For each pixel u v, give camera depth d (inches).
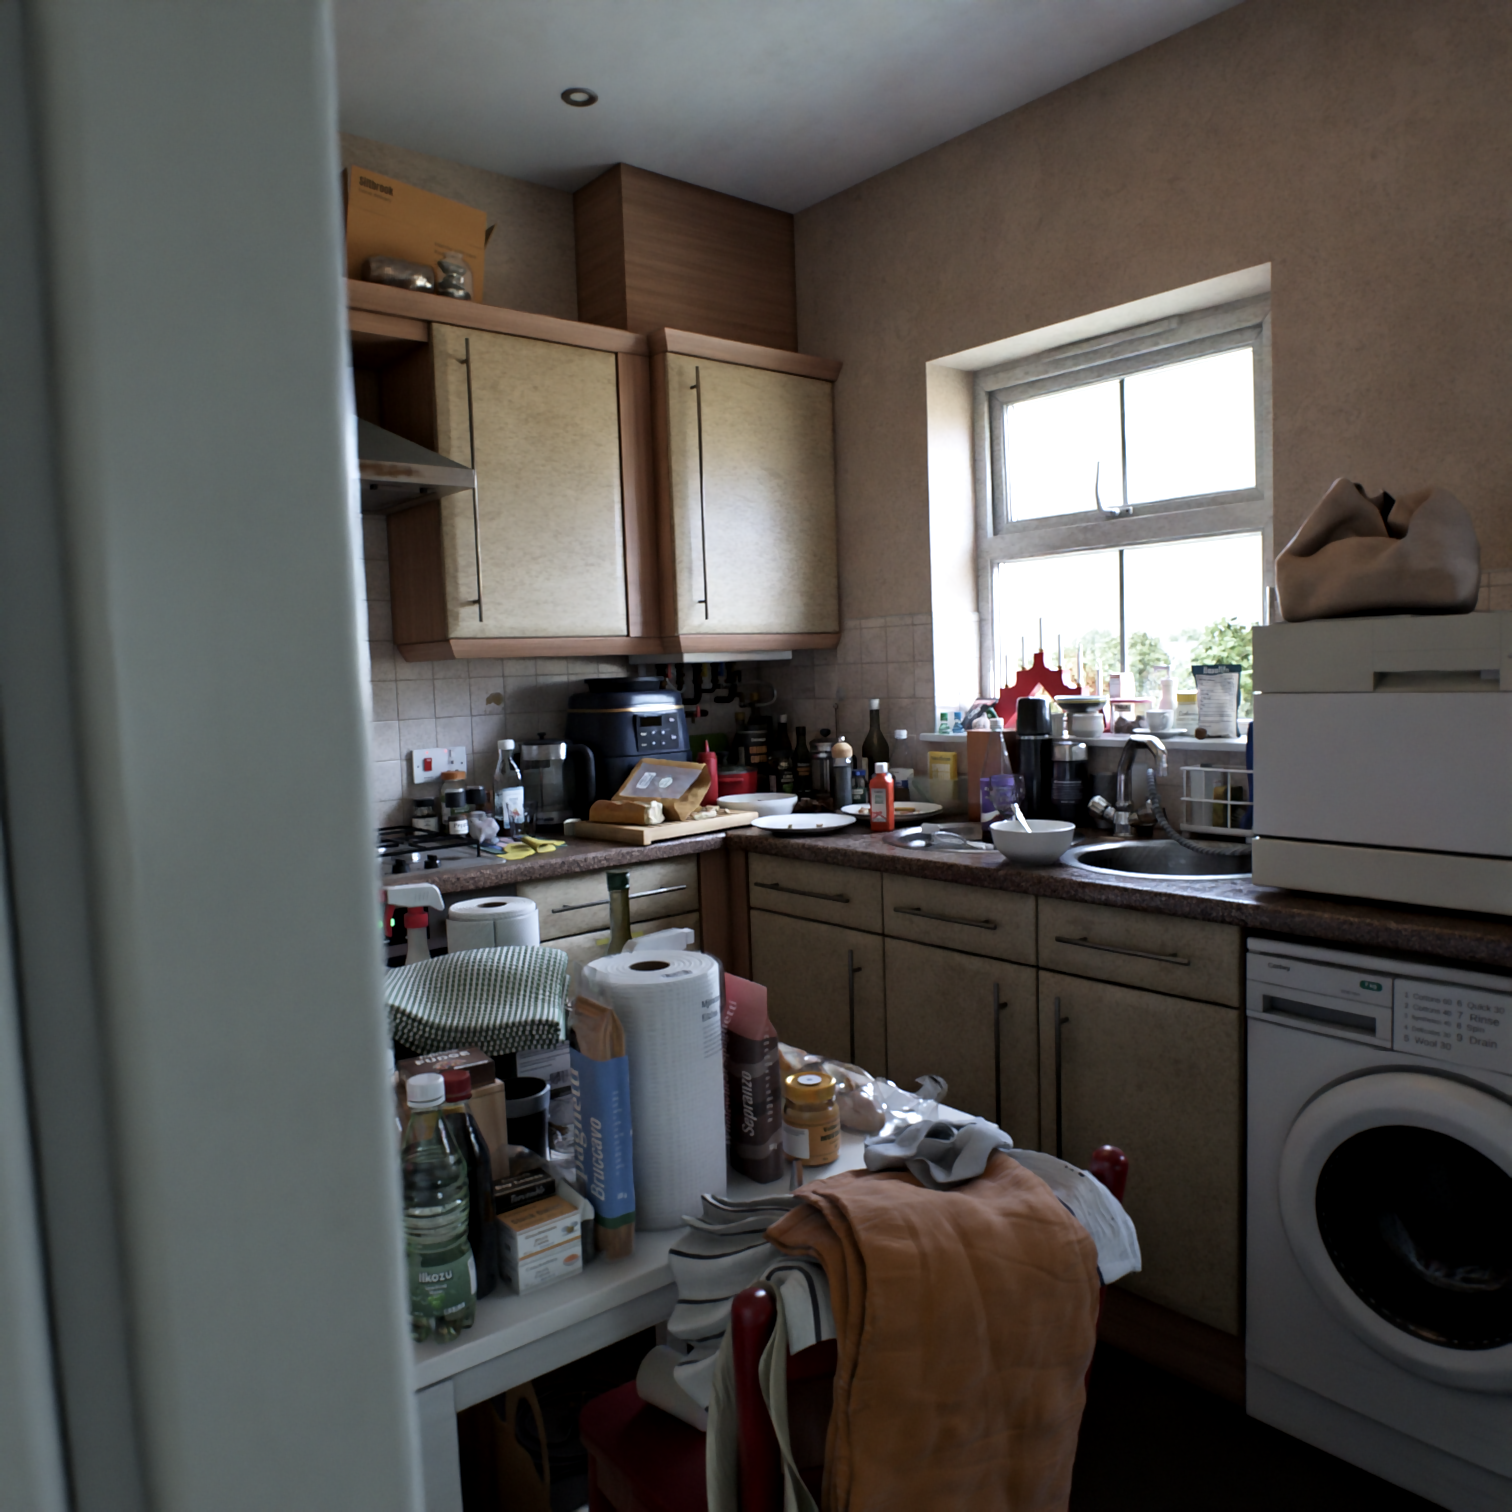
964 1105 92.09
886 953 97.64
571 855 100.46
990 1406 37.38
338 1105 8.35
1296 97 89.29
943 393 121.80
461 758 118.09
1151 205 99.35
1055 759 105.93
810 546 128.12
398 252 103.32
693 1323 41.21
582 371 112.13
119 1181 7.61
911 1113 57.29
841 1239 37.14
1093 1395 79.84
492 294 119.31
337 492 8.20
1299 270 90.27
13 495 7.25
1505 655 62.68
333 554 8.19
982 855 92.70
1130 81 99.86
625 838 106.39
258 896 7.94
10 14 7.12
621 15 91.09
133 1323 7.68
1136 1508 68.87
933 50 98.08
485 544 106.16
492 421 106.16
